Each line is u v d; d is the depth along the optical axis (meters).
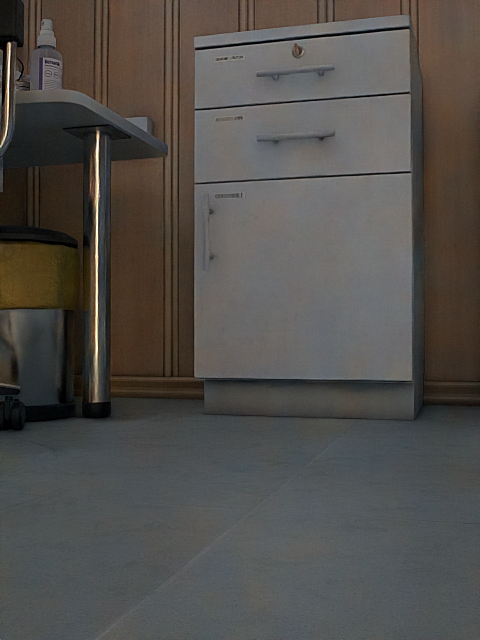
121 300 2.181
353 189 1.571
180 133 2.140
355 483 0.940
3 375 1.554
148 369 2.156
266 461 1.101
